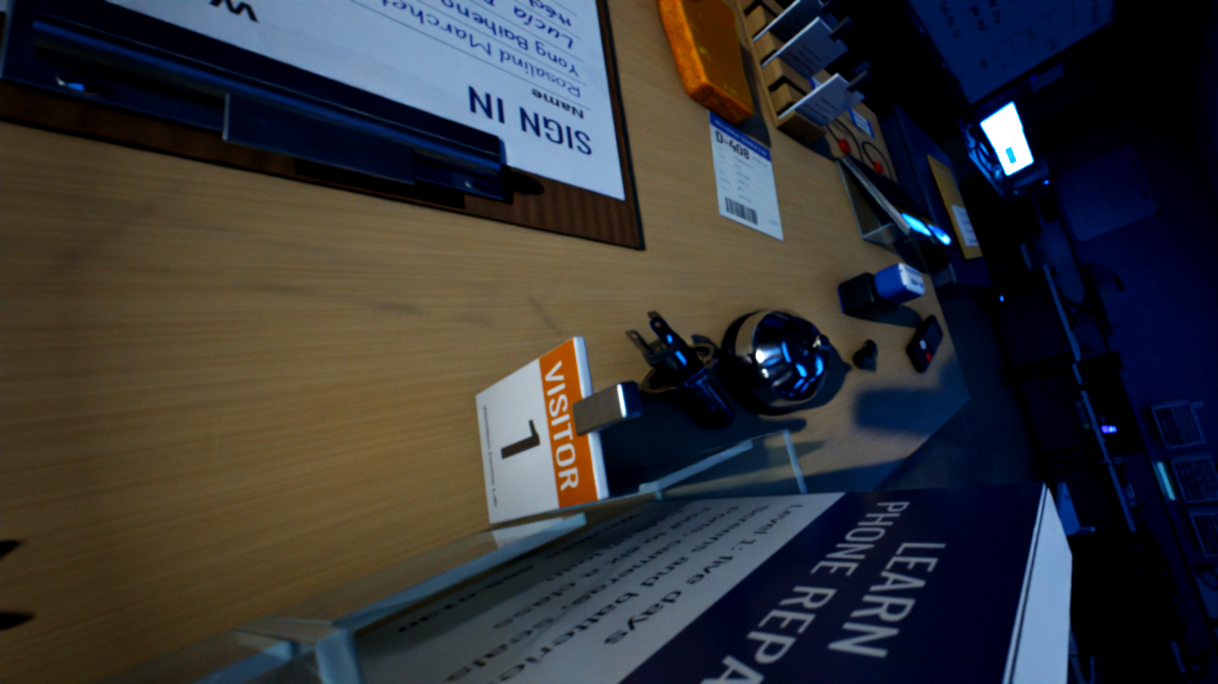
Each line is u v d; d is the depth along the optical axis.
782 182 0.415
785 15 0.422
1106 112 4.376
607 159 0.248
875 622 0.076
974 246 0.882
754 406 0.282
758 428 0.289
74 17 0.115
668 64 0.325
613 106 0.265
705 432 0.252
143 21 0.125
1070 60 3.210
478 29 0.208
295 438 0.128
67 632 0.095
